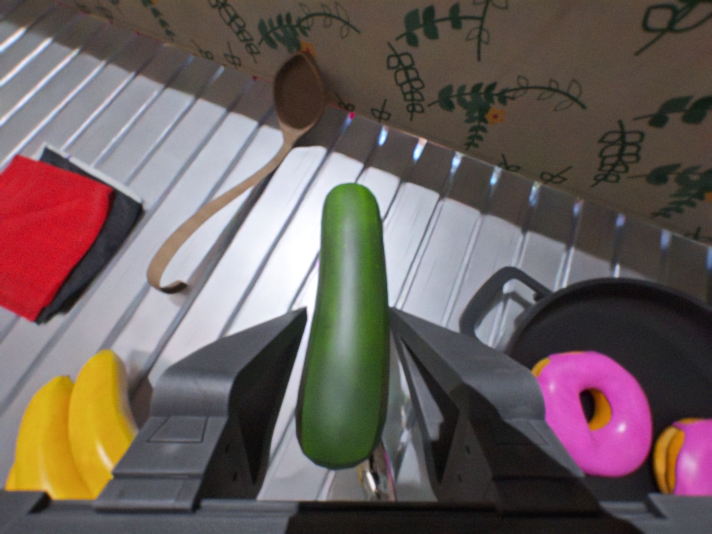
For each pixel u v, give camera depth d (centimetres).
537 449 5.9
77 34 42.6
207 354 7.8
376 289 13.8
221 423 6.4
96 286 31.3
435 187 35.0
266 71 38.6
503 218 33.7
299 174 35.3
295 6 28.7
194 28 37.3
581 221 33.7
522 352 28.3
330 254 14.5
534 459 5.7
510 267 27.4
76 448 18.6
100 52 41.5
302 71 32.2
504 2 21.4
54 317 29.6
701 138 23.7
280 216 33.5
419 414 10.0
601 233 33.3
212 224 33.1
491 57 25.1
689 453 22.9
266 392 10.3
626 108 24.1
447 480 7.8
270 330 10.1
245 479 7.7
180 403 6.5
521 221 33.6
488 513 5.2
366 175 35.4
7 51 41.4
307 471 25.6
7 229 31.2
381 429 11.6
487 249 32.5
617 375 24.0
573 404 23.4
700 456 22.5
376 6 25.4
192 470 5.5
